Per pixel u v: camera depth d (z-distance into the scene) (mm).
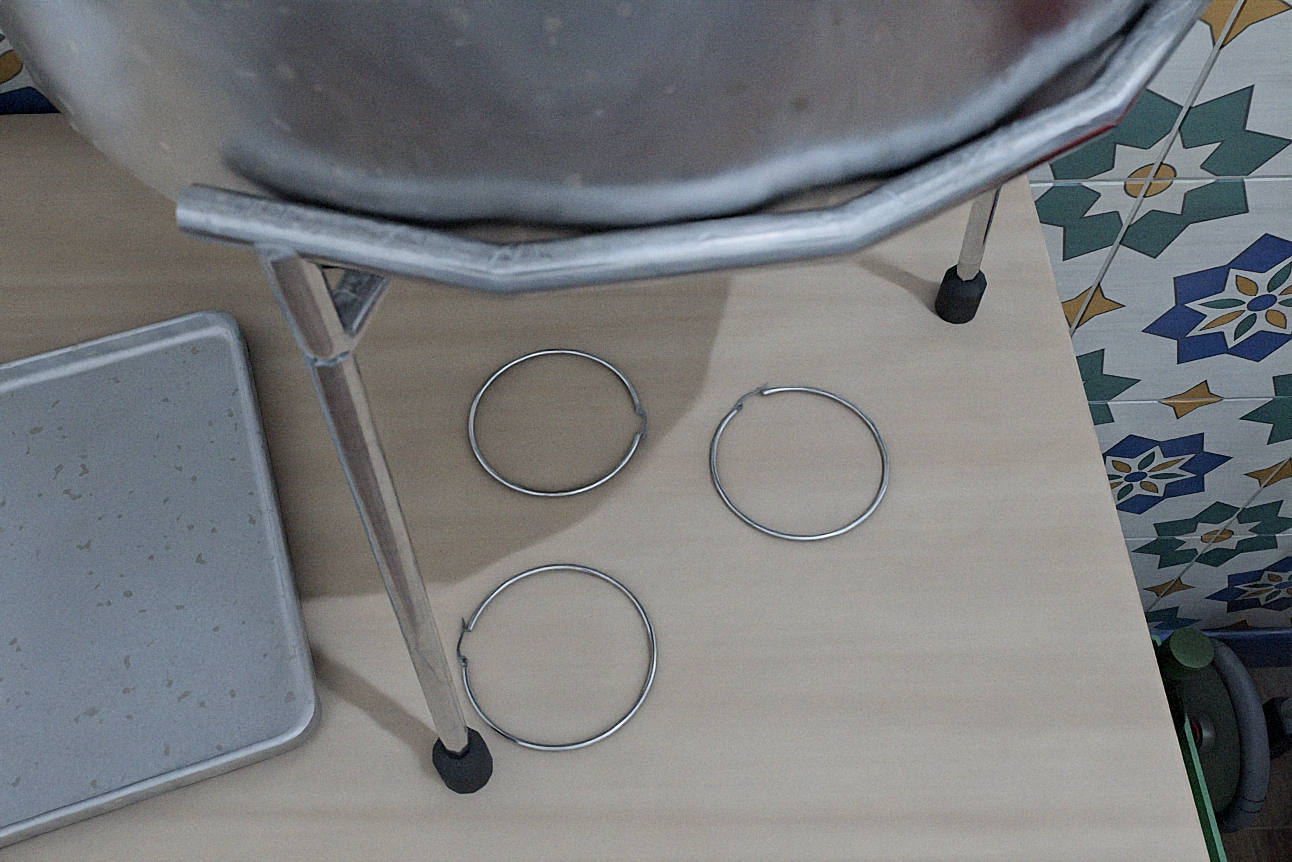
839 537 383
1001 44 153
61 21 154
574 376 417
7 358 424
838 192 163
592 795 339
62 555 378
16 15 165
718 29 133
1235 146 541
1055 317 430
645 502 390
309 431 406
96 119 174
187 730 347
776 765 343
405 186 154
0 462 397
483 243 156
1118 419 749
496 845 332
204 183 169
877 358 421
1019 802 337
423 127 144
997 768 342
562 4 127
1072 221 583
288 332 429
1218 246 603
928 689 355
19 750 345
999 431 404
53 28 158
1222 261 614
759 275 441
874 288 437
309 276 164
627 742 347
